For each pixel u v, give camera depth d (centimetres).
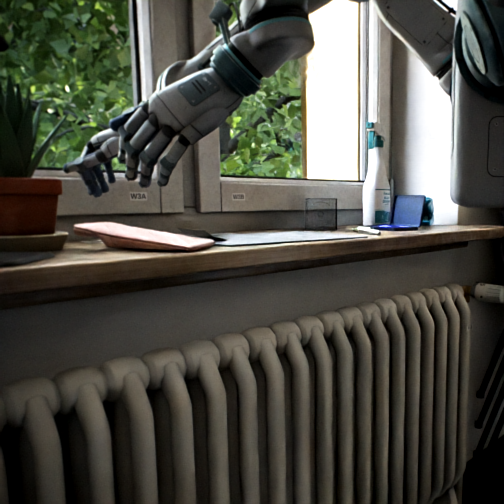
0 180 74.9
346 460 109.5
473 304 176.1
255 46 63.3
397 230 131.8
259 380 95.6
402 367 121.5
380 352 116.0
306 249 95.6
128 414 74.3
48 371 77.9
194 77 65.6
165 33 109.8
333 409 111.4
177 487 80.4
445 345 135.3
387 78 166.1
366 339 111.5
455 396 142.0
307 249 95.8
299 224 146.4
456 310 139.4
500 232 154.5
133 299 86.7
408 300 127.8
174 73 87.9
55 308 77.8
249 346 92.5
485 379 172.0
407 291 146.2
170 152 64.9
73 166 90.0
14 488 71.4
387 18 86.1
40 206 78.8
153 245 79.7
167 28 110.0
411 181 172.0
